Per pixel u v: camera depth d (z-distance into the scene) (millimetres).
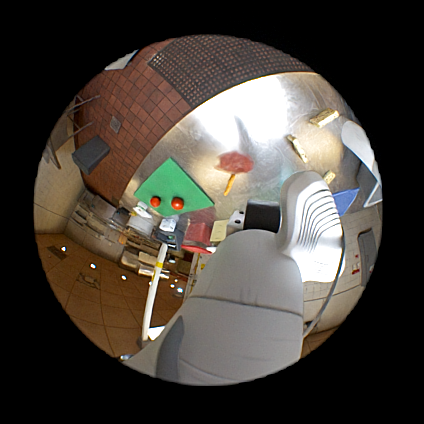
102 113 512
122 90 353
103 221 3061
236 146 247
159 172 366
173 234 913
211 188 416
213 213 587
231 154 272
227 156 280
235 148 253
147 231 1106
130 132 914
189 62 245
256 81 85
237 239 63
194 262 2731
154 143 1096
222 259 50
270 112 140
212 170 338
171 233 898
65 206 1271
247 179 338
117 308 803
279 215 72
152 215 821
